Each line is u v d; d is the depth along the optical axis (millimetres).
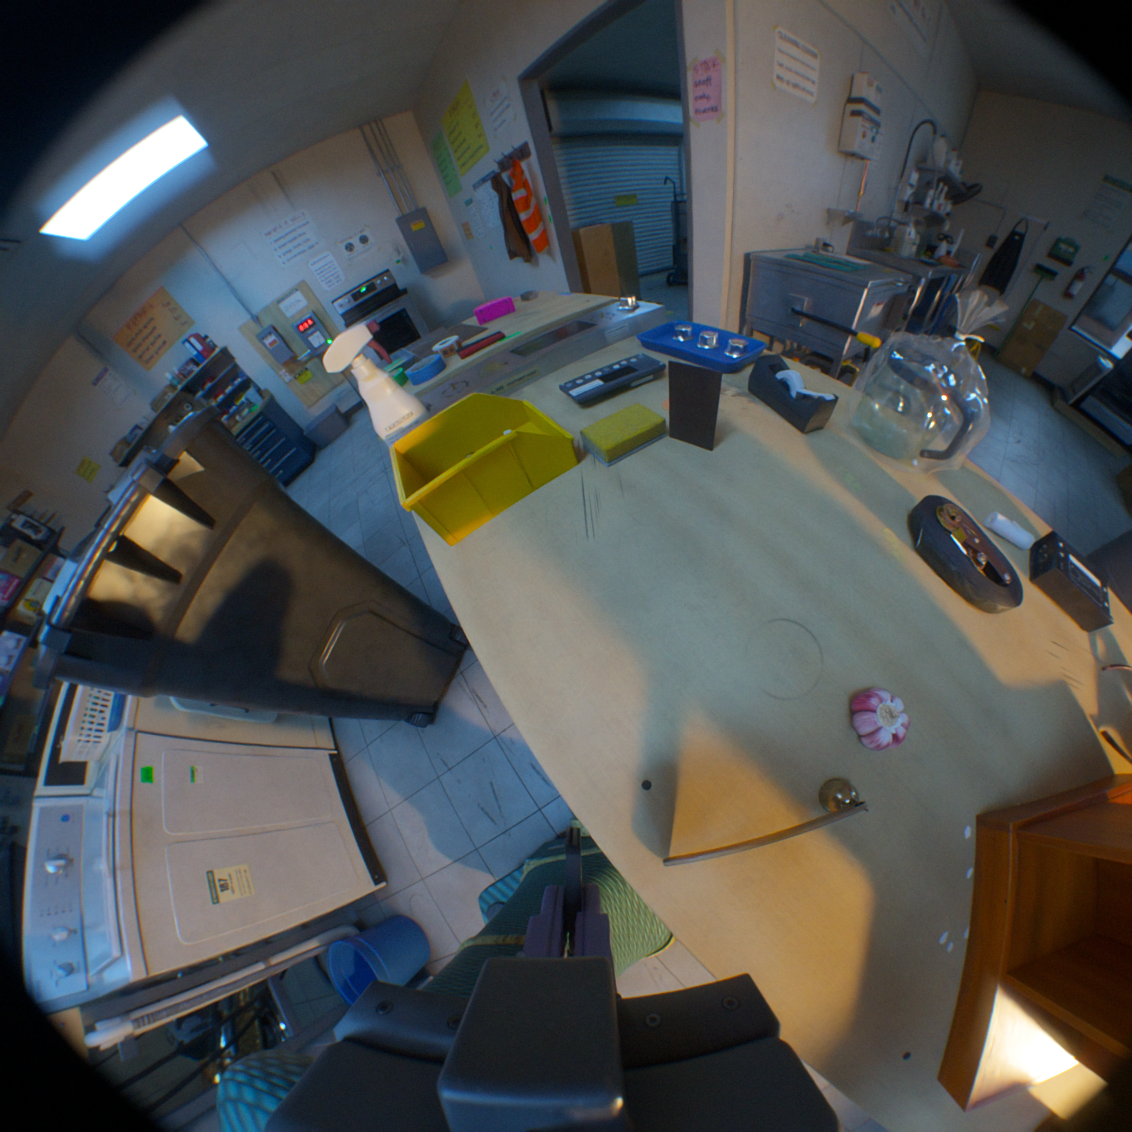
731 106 416
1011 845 98
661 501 363
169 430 1508
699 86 384
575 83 1195
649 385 495
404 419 399
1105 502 861
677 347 504
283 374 2171
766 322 1192
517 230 1623
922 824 158
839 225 1056
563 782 240
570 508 381
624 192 2653
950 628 228
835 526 309
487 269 2504
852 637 251
